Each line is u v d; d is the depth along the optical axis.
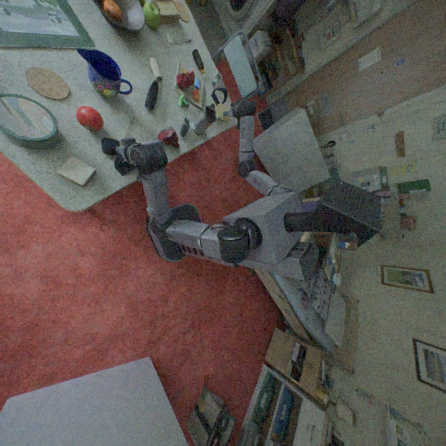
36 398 0.859
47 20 0.524
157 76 0.742
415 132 2.129
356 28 1.891
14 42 0.473
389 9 1.701
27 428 0.730
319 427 1.617
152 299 1.353
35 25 0.504
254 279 2.301
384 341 2.095
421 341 1.928
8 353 0.850
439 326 1.959
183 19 0.893
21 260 0.901
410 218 2.657
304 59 2.302
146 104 0.695
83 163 0.534
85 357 1.049
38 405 0.828
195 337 1.599
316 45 2.154
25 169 0.472
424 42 1.703
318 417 1.668
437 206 2.465
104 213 1.173
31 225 0.935
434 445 1.441
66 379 0.985
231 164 2.146
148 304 1.329
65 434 0.731
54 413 0.805
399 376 1.823
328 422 1.627
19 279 0.892
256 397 2.049
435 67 1.756
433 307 2.110
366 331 2.258
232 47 1.244
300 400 2.045
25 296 0.901
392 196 2.718
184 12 0.901
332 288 1.736
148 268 1.349
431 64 1.759
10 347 0.855
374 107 2.201
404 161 2.364
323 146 2.786
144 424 0.823
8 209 0.884
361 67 2.049
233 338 1.944
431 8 1.574
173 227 0.588
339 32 1.954
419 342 1.934
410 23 1.683
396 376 1.834
